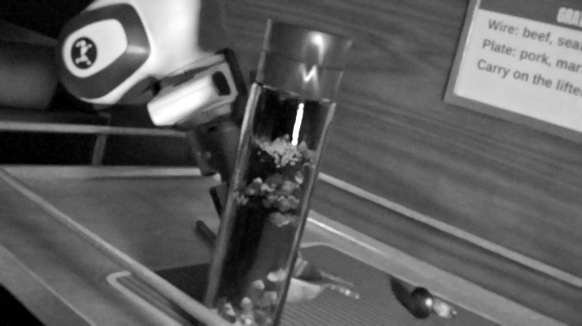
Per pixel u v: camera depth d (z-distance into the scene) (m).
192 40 0.661
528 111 0.956
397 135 1.099
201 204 0.967
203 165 0.674
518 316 0.810
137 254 0.727
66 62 0.677
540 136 0.951
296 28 0.498
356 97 1.151
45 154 1.757
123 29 0.658
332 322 0.671
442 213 1.046
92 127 0.925
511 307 0.818
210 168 0.668
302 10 1.227
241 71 0.676
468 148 1.021
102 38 0.662
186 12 0.659
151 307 0.605
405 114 1.091
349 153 1.157
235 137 0.661
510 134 0.980
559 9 0.928
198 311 0.460
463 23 1.030
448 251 1.038
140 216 0.851
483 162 1.005
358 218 1.143
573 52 0.916
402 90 1.095
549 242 0.938
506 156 0.983
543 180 0.947
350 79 1.159
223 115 0.662
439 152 1.052
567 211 0.924
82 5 1.666
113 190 0.927
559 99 0.928
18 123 0.841
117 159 1.558
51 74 1.285
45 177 0.900
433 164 1.058
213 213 0.939
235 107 0.674
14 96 1.246
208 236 0.826
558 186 0.933
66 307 0.545
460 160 1.029
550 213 0.939
